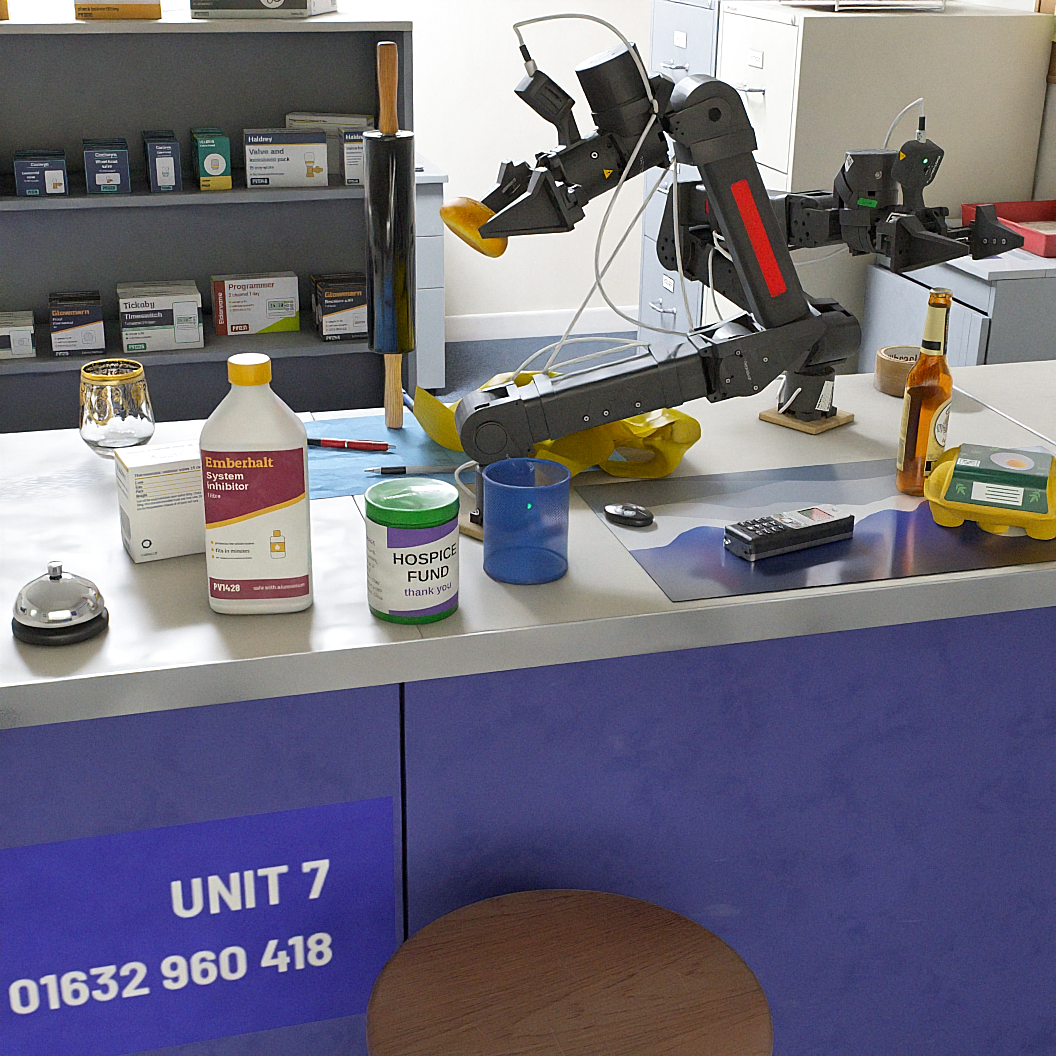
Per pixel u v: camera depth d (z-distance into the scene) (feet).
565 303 19.499
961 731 5.735
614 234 19.344
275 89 10.317
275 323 10.330
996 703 5.732
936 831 5.880
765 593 4.947
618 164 4.914
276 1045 5.409
